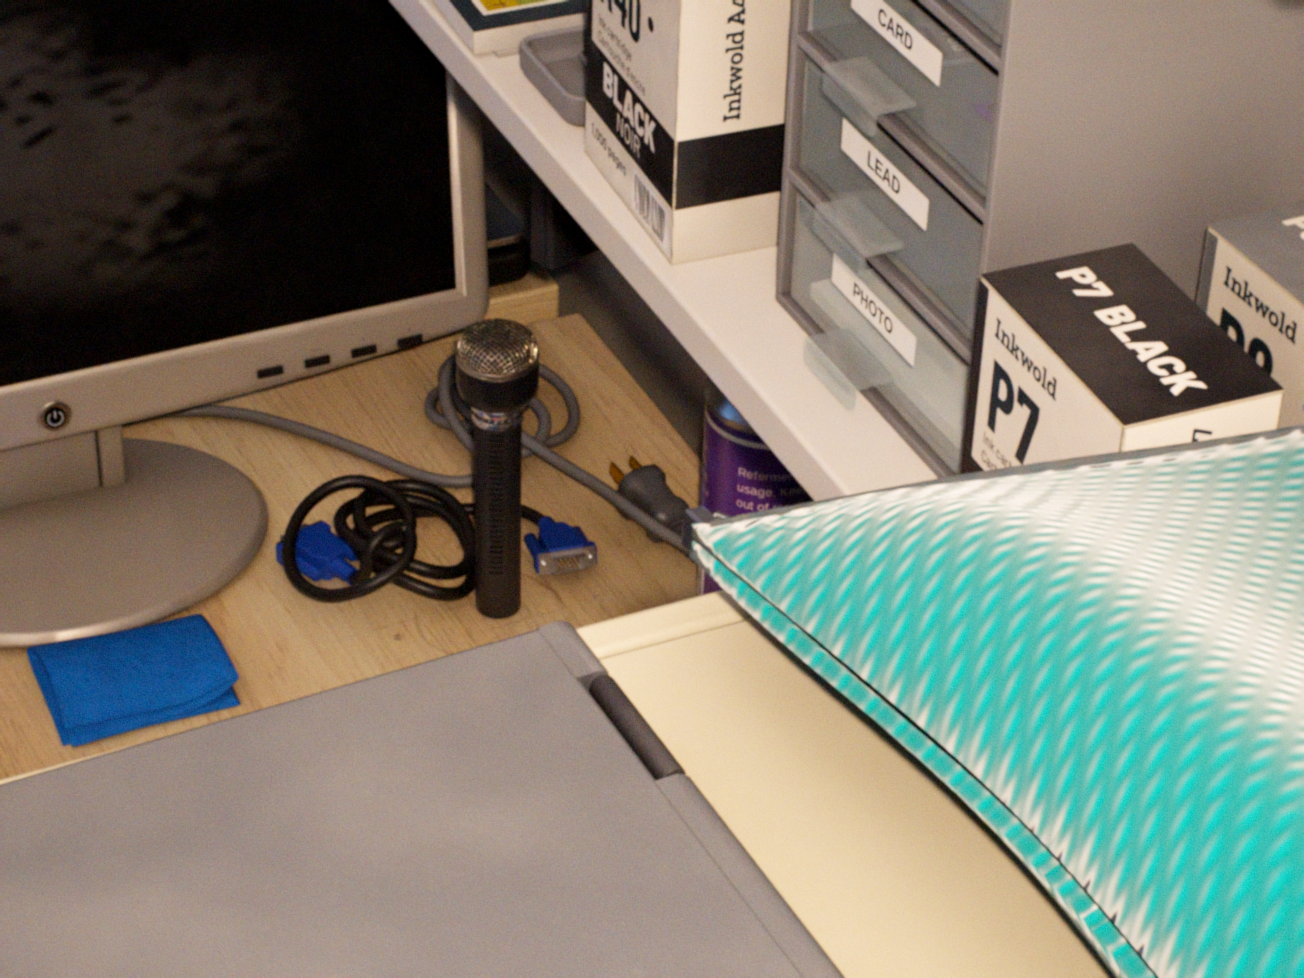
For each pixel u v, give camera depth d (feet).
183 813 1.909
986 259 3.058
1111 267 2.950
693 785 1.944
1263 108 3.105
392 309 5.421
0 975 1.793
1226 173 3.132
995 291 2.914
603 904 1.853
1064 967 1.930
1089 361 2.817
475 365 4.973
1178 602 1.951
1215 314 3.046
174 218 5.169
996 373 2.947
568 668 2.034
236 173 5.179
